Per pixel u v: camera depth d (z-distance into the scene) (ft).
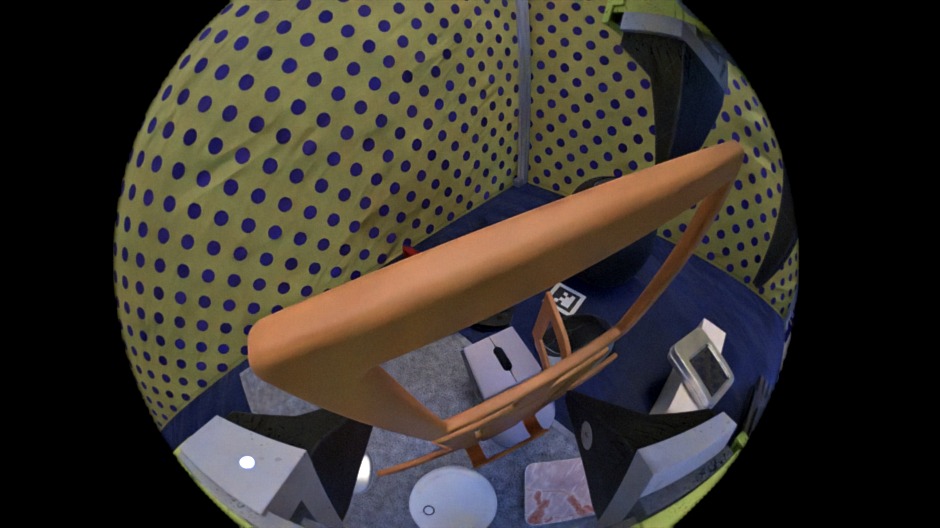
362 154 1.222
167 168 0.582
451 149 1.607
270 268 1.112
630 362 1.024
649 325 1.145
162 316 0.720
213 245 0.865
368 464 0.775
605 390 0.954
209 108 0.628
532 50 1.567
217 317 0.969
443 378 1.064
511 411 0.201
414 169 1.483
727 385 0.569
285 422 0.226
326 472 0.199
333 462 0.217
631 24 0.225
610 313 1.232
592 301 1.300
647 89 1.196
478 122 1.658
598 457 0.229
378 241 1.523
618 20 0.297
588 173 1.828
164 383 0.731
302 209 1.123
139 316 0.586
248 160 0.854
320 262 1.305
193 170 0.687
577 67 1.435
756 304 1.052
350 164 1.201
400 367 1.112
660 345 1.053
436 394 1.014
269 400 0.978
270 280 1.132
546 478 0.711
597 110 1.521
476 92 1.528
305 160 1.036
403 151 1.378
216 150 0.733
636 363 1.014
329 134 1.060
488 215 1.934
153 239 0.617
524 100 1.798
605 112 1.489
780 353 0.660
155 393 0.648
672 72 0.199
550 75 1.601
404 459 0.822
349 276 1.475
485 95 1.589
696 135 0.233
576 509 0.600
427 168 1.545
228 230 0.898
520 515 0.638
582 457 0.270
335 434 0.234
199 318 0.893
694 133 0.231
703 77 0.183
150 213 0.572
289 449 0.175
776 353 0.700
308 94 0.906
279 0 0.556
